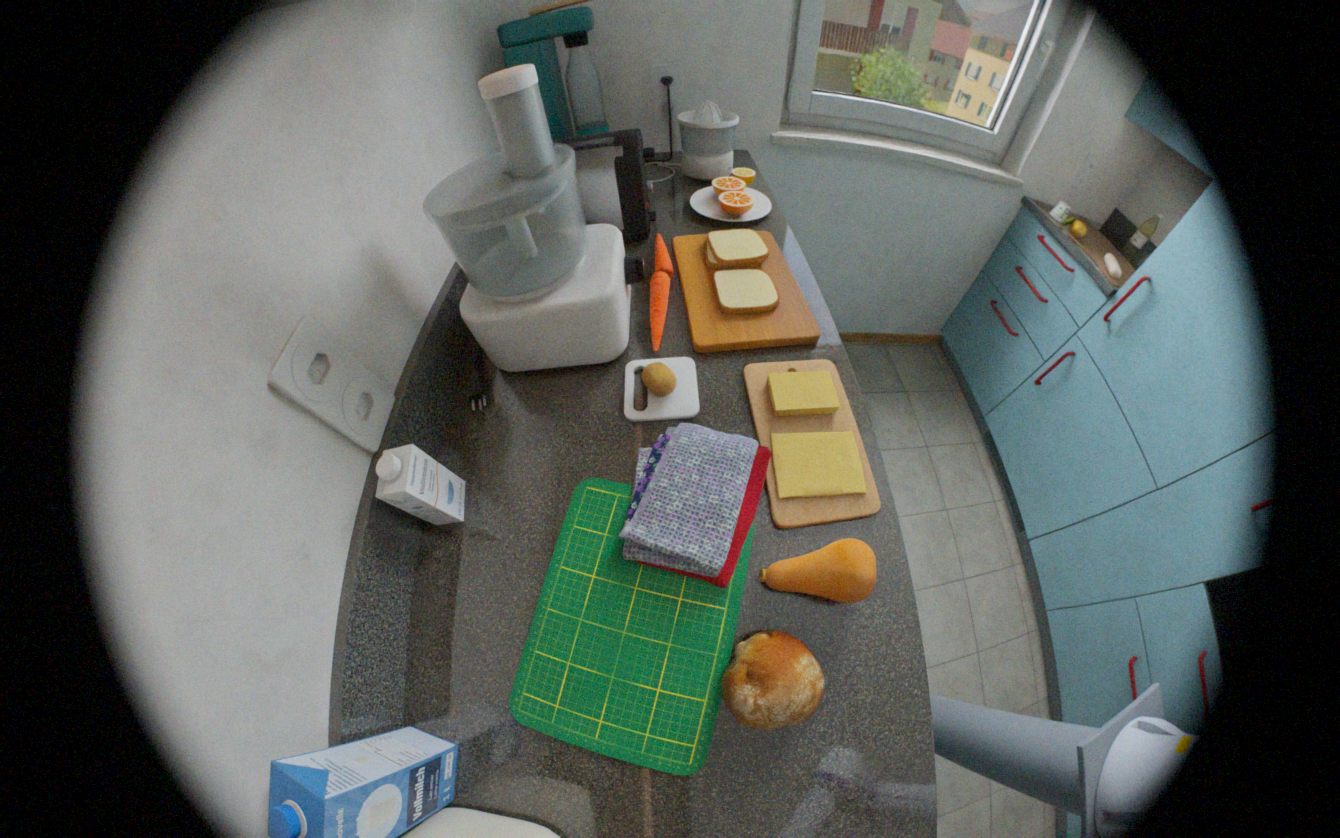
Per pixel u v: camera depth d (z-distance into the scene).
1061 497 0.928
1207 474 0.394
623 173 0.529
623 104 0.773
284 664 0.192
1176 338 0.461
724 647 0.340
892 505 0.400
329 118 0.220
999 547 1.178
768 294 0.533
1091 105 0.502
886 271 1.307
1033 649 0.963
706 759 0.288
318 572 0.256
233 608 0.159
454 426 0.484
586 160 0.515
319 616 0.245
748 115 0.807
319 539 0.264
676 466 0.414
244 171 0.151
